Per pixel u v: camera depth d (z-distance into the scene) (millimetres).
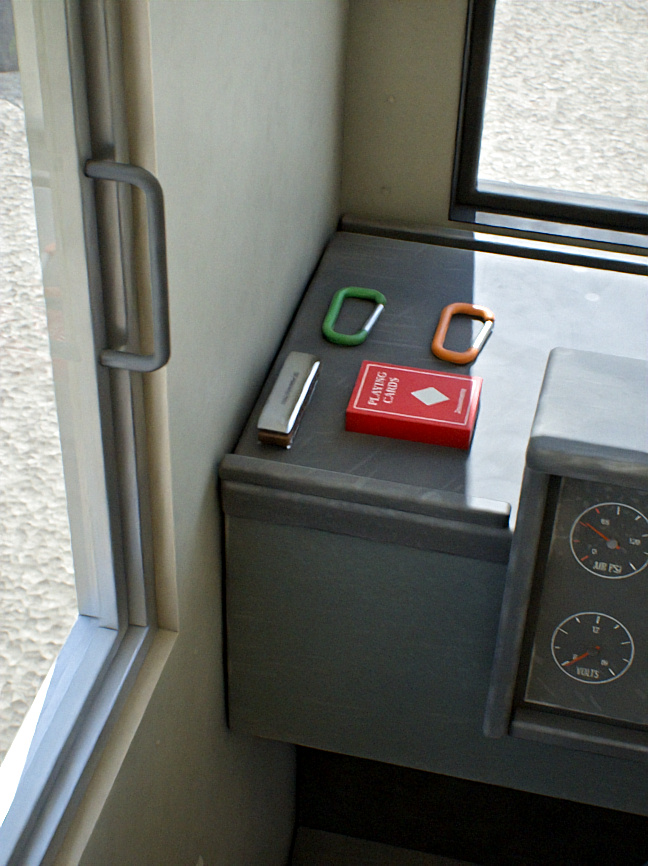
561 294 1235
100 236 793
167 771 1049
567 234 1319
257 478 1023
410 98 1273
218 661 1157
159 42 760
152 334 852
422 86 1264
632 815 1578
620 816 1583
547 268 1267
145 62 746
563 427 955
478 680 1113
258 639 1142
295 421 1060
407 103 1276
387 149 1308
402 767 1617
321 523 1035
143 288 833
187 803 1132
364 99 1284
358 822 1695
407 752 1183
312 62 1130
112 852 934
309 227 1225
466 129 1309
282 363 1146
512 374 1143
